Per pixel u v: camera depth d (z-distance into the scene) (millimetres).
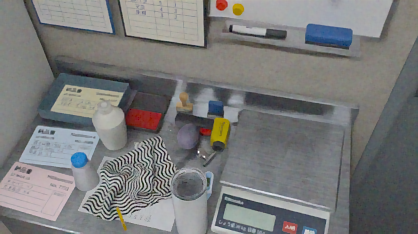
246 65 1151
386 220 1711
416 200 1560
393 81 1072
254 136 1070
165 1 1005
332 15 958
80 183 1048
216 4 993
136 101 1269
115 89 1299
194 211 871
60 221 1020
